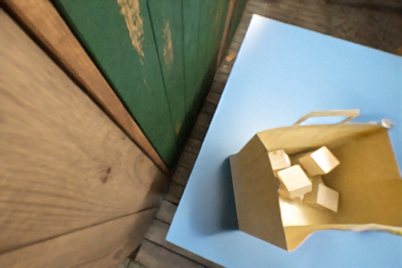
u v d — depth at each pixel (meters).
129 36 0.258
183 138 1.167
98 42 0.208
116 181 0.426
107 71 0.240
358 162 0.442
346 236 0.502
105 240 0.499
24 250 0.220
